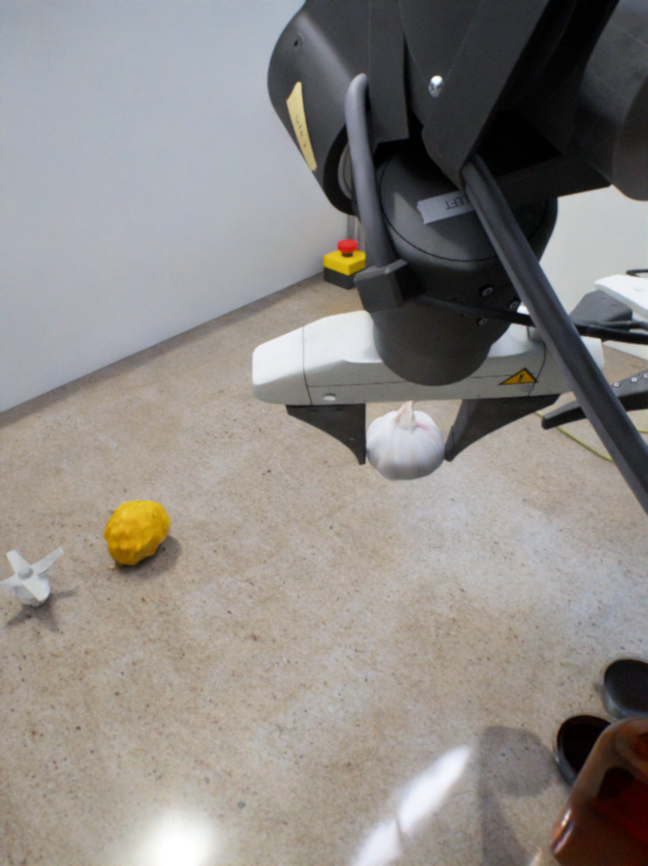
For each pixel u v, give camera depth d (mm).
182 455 838
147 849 466
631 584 658
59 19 762
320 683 573
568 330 112
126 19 820
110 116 859
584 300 478
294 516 745
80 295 938
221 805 490
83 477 804
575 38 110
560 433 866
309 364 263
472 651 598
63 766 515
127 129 884
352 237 1327
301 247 1240
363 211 172
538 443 849
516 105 127
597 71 106
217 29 919
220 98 971
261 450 844
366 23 173
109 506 762
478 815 482
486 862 456
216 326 1127
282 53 202
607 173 120
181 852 464
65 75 794
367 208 171
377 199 172
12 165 793
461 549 700
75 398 949
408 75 164
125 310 1006
